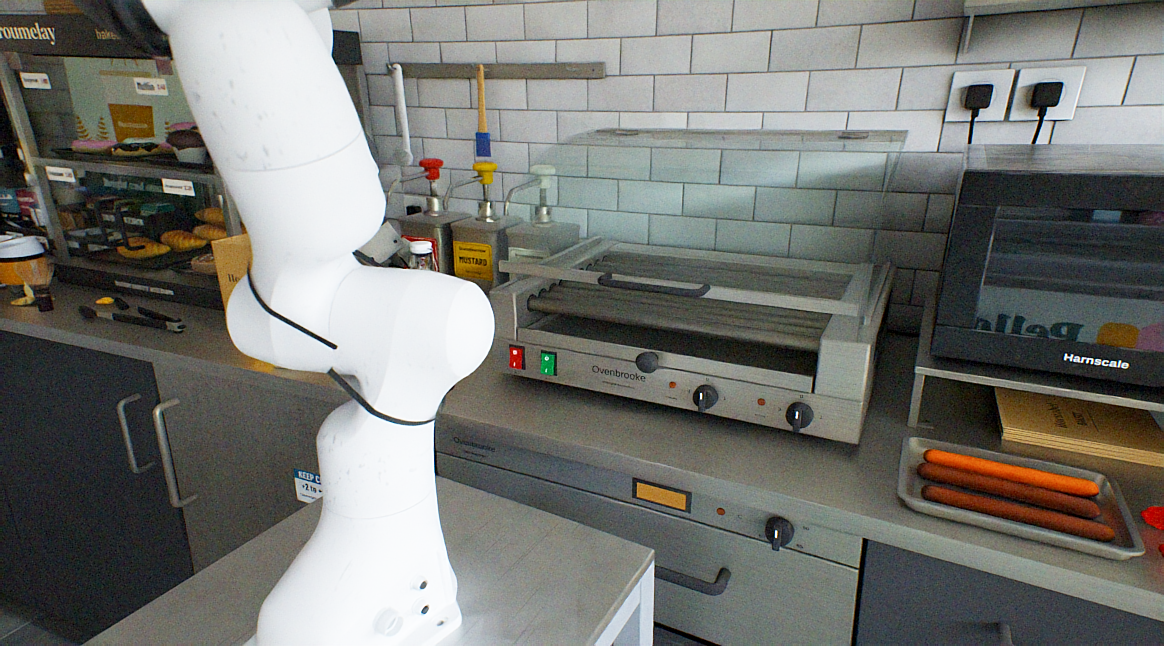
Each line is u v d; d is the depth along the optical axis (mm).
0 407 1710
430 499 744
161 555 1616
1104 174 883
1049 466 927
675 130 1336
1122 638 784
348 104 551
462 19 1664
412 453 700
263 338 658
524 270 1124
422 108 1788
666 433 1032
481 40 1660
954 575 839
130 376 1461
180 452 1469
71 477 1676
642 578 844
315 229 561
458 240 1587
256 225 566
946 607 855
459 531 903
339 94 538
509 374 1240
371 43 1796
